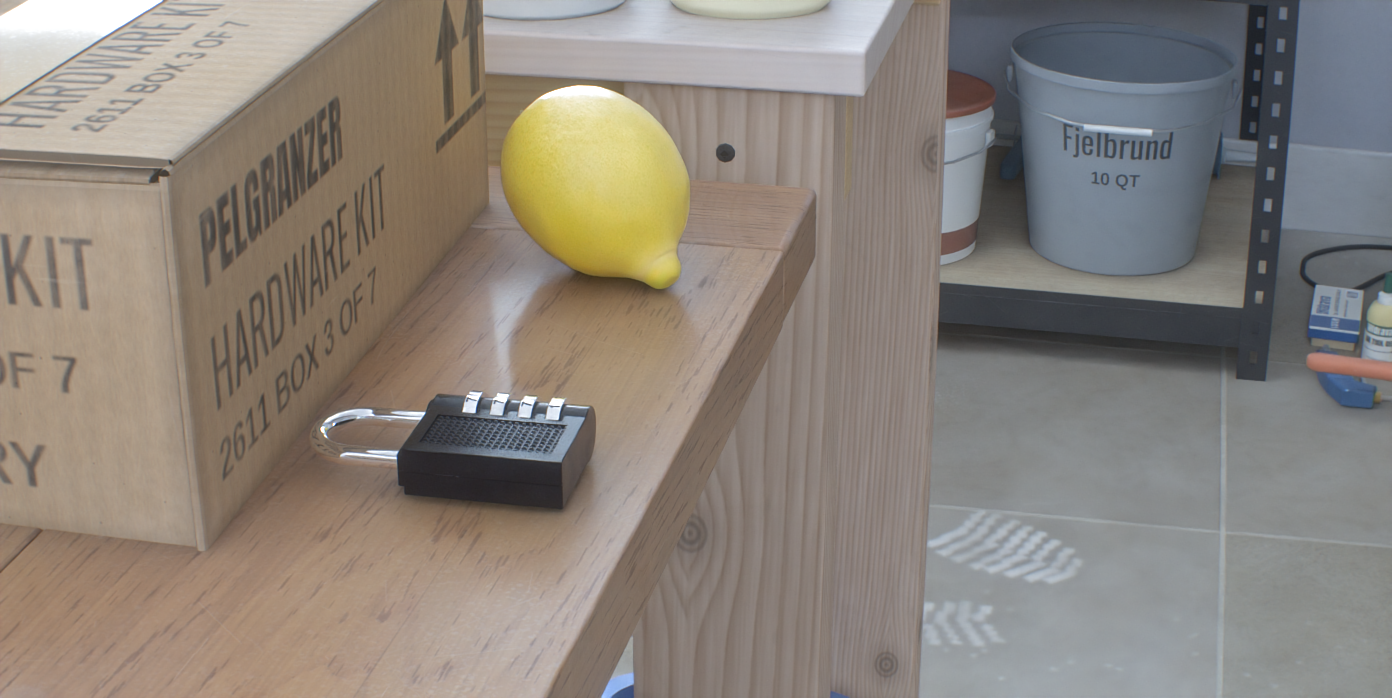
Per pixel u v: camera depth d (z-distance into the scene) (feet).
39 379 1.812
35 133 1.777
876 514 4.635
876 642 4.756
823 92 2.834
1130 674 6.294
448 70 2.444
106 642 1.695
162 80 1.918
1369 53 9.441
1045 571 6.879
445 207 2.474
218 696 1.625
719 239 2.537
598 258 2.356
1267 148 7.877
